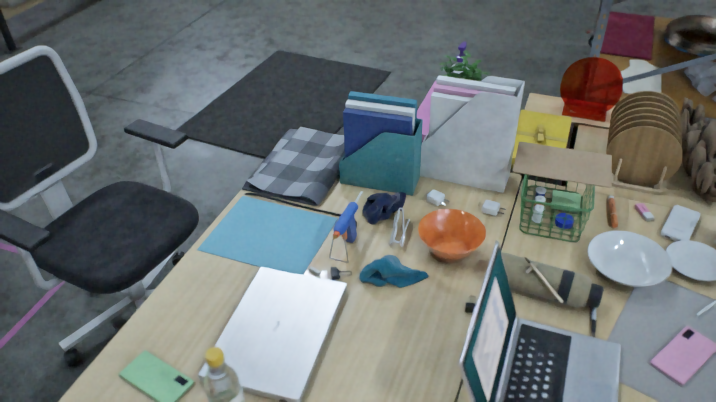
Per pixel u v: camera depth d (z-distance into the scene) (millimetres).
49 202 2158
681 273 1496
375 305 1438
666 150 1722
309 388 1266
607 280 1483
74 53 4260
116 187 2258
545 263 1533
